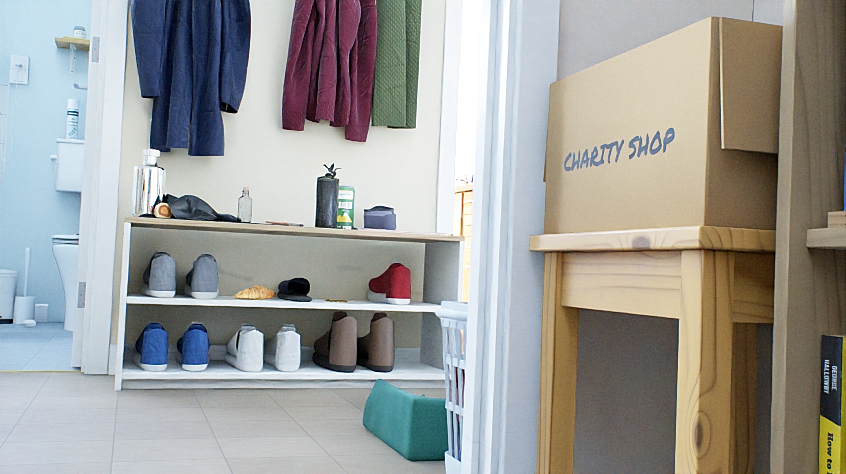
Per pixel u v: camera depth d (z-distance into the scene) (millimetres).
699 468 783
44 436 1708
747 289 813
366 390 2532
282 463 1557
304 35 2800
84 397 2197
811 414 760
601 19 1165
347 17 2785
